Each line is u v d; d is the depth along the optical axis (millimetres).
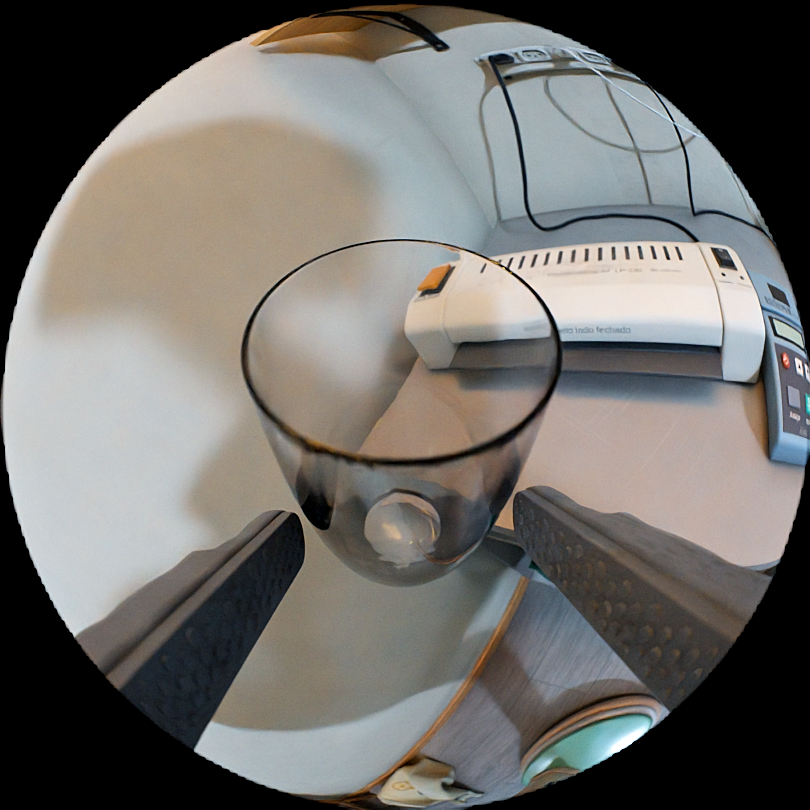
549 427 240
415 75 301
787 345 80
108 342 164
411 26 177
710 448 148
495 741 501
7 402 58
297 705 291
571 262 230
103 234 135
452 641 564
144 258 174
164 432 208
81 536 138
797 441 60
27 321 80
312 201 281
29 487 88
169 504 210
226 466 250
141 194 151
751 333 110
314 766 288
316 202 284
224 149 196
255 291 256
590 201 389
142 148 125
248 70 160
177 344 211
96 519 154
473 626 623
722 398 155
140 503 190
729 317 124
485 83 279
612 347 211
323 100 254
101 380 162
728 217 201
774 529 68
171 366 209
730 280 122
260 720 242
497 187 457
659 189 285
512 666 676
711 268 139
